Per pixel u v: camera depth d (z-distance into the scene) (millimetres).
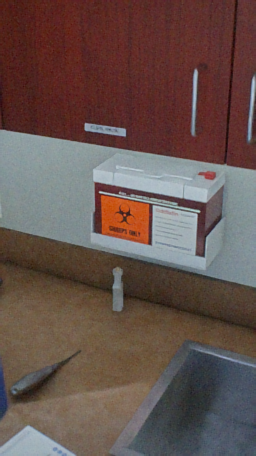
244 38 874
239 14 865
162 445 1290
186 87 940
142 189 1298
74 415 1178
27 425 1156
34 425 1155
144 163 1348
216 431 1351
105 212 1365
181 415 1377
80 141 1063
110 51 975
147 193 1430
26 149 1547
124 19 945
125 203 1332
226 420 1380
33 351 1354
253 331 1412
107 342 1380
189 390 1398
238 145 936
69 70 1021
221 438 1332
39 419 1169
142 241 1349
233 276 1412
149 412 1182
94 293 1562
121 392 1234
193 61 920
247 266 1386
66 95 1042
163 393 1232
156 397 1218
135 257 1517
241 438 1332
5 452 1096
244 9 859
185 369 1338
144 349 1357
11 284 1604
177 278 1465
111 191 1478
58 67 1029
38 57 1039
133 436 1127
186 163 1360
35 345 1373
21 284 1603
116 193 1469
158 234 1323
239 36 876
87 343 1378
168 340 1385
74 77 1022
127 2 932
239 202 1337
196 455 1291
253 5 852
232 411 1373
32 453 1094
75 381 1265
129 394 1229
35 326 1437
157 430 1240
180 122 966
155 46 938
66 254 1595
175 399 1312
